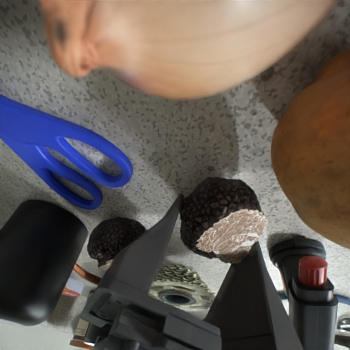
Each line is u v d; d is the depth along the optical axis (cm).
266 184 13.7
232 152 12.2
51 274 17.3
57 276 17.9
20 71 10.6
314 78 8.1
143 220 19.6
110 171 15.2
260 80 9.1
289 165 7.8
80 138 12.2
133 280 8.4
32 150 13.6
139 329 8.0
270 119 10.4
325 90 6.7
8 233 17.2
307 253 16.9
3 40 9.6
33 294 15.8
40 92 11.3
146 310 8.8
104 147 12.5
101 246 17.1
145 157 13.6
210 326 8.7
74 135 12.1
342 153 6.1
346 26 7.4
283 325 10.5
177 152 12.9
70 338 47.7
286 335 10.2
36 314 16.1
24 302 15.2
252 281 12.6
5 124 12.1
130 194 16.9
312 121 6.8
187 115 10.9
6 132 12.6
